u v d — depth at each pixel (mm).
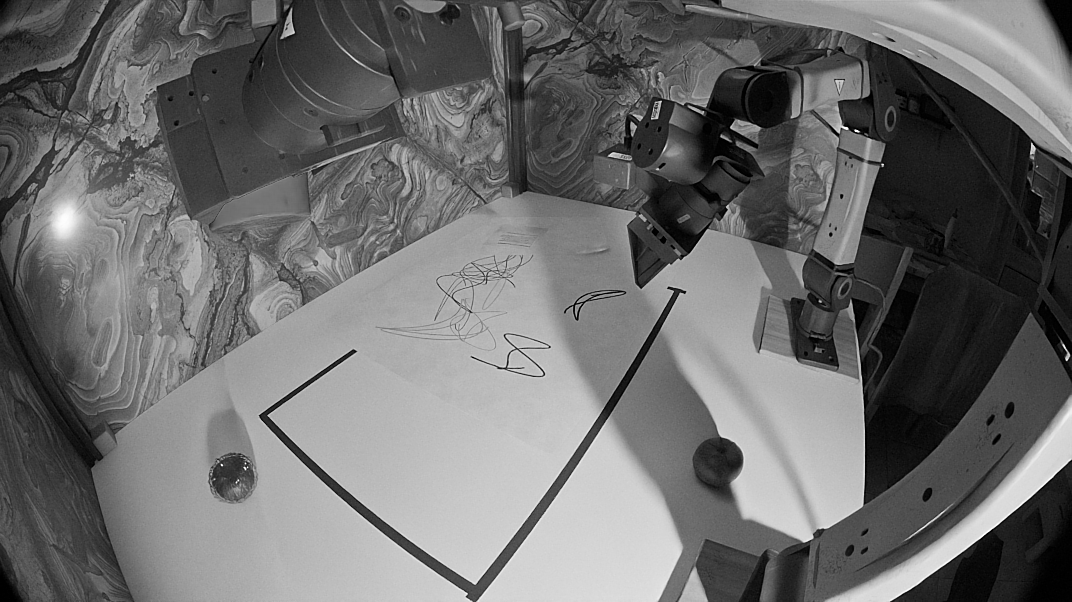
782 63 705
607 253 891
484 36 952
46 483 180
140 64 350
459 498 415
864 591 118
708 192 395
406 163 882
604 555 351
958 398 689
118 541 273
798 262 841
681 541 354
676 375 566
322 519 380
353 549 353
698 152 352
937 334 720
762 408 496
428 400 544
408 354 626
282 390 553
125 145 377
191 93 144
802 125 745
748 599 268
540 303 735
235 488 371
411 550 358
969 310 625
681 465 437
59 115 254
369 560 344
